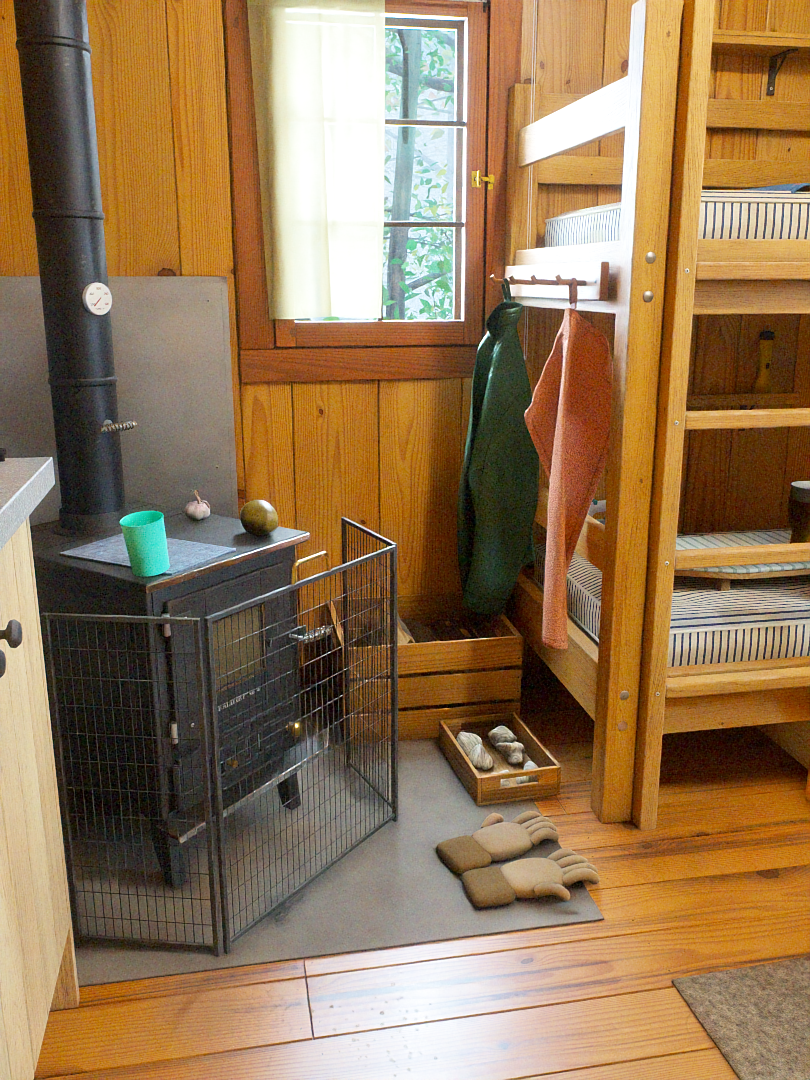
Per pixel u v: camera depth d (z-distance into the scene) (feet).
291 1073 4.695
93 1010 5.102
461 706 8.094
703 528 9.564
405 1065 4.742
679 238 5.744
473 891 5.924
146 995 5.209
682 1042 4.883
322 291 8.030
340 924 5.754
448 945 5.597
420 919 5.798
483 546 8.281
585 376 6.658
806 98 8.675
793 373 9.340
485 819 6.667
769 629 6.933
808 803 7.112
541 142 7.490
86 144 5.991
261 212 7.989
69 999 5.099
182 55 7.642
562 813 6.983
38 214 6.019
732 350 9.149
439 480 8.923
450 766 7.623
